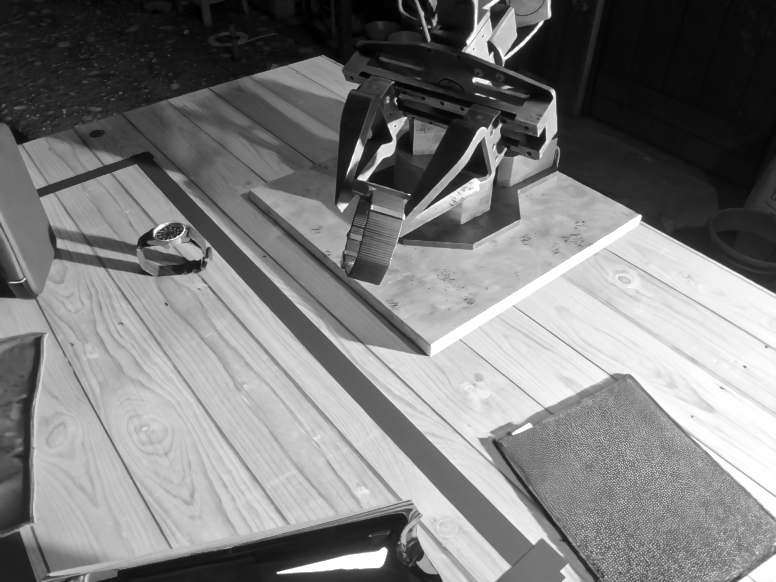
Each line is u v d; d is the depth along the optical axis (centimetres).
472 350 63.4
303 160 92.4
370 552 33.7
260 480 51.9
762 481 51.8
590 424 56.2
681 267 73.7
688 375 60.8
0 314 67.0
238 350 63.2
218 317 66.9
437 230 74.6
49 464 52.8
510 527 48.8
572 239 74.9
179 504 50.1
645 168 257.1
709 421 56.6
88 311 67.4
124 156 93.4
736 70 227.7
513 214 77.3
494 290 67.8
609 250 76.2
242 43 364.8
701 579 45.3
